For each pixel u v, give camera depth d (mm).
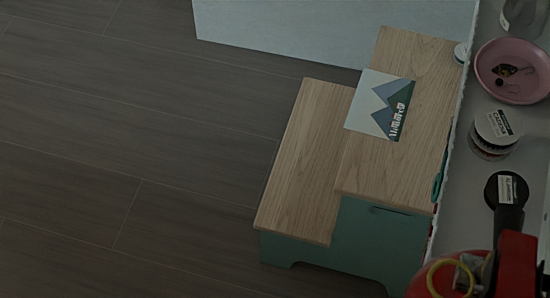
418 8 1805
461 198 712
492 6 845
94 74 2075
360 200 1389
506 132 711
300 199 1590
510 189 702
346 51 2005
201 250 1781
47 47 2133
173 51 2114
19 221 1829
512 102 752
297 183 1611
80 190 1875
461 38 1850
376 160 1369
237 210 1838
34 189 1878
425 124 1410
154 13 2194
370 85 1461
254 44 2081
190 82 2053
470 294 425
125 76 2069
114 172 1902
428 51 1506
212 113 1996
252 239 1795
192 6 2206
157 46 2125
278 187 1607
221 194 1863
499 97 755
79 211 1843
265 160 1914
